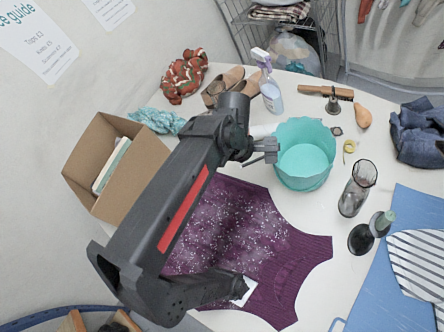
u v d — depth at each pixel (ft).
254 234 1.947
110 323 4.085
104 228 2.715
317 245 1.668
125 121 2.561
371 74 5.466
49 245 2.818
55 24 2.016
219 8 4.093
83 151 2.902
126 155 2.158
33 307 2.831
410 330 1.092
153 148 2.437
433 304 1.109
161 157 2.576
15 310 2.656
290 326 1.389
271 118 2.589
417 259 1.216
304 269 1.629
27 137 2.200
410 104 1.634
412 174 1.549
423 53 4.049
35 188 2.469
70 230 3.189
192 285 0.902
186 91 3.259
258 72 2.901
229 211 2.155
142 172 2.395
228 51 5.125
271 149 1.548
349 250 1.537
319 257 1.629
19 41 1.840
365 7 2.952
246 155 1.447
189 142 0.981
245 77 3.140
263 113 2.672
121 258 0.578
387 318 1.140
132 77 3.429
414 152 1.409
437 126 1.528
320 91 2.399
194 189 0.866
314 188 1.946
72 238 3.247
